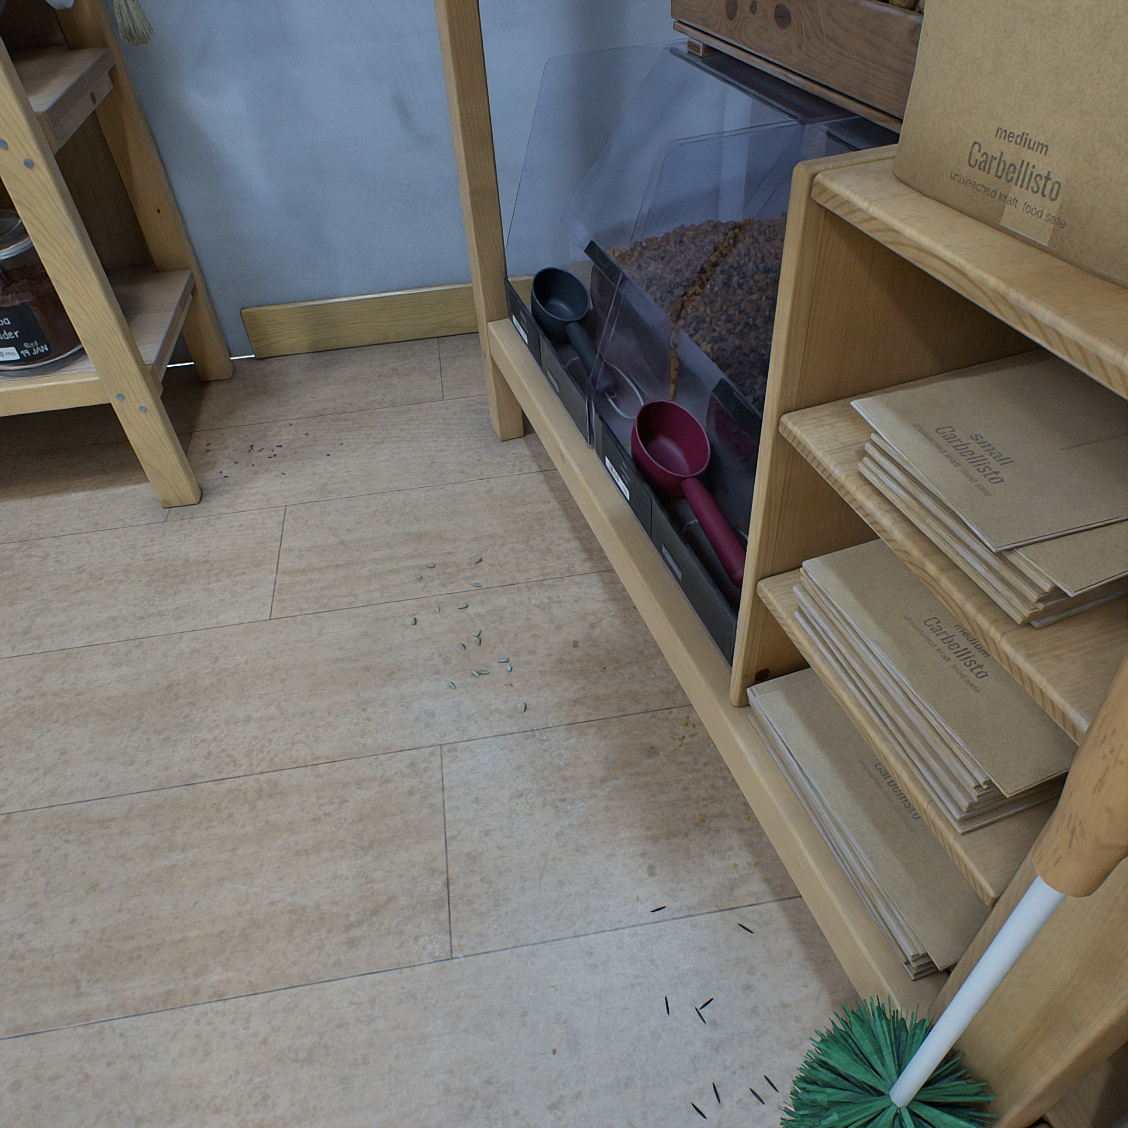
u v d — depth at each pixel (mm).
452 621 878
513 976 619
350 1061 584
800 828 508
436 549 960
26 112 746
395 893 669
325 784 744
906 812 478
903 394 368
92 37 954
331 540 981
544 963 625
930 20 286
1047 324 247
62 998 624
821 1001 596
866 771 498
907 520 351
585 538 961
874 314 394
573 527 976
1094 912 273
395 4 1029
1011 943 251
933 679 380
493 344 982
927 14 287
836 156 345
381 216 1192
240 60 1043
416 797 730
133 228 1124
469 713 792
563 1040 586
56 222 804
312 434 1140
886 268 379
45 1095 578
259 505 1034
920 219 297
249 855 699
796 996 600
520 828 704
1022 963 318
